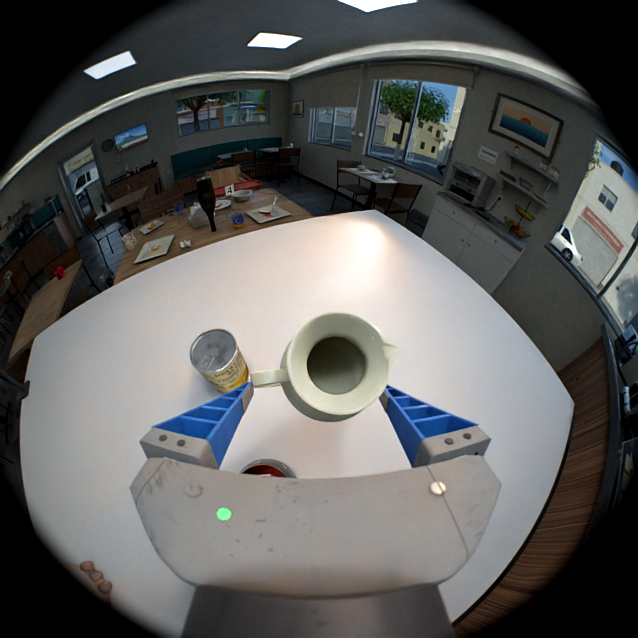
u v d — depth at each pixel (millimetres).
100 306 461
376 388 134
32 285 1650
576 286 928
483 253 1512
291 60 1772
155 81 1272
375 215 925
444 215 1710
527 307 1523
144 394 333
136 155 2431
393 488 52
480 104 903
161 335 427
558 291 1135
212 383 318
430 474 55
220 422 94
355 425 349
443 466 57
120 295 497
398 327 498
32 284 1669
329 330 157
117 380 337
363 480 57
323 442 327
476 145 1259
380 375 139
